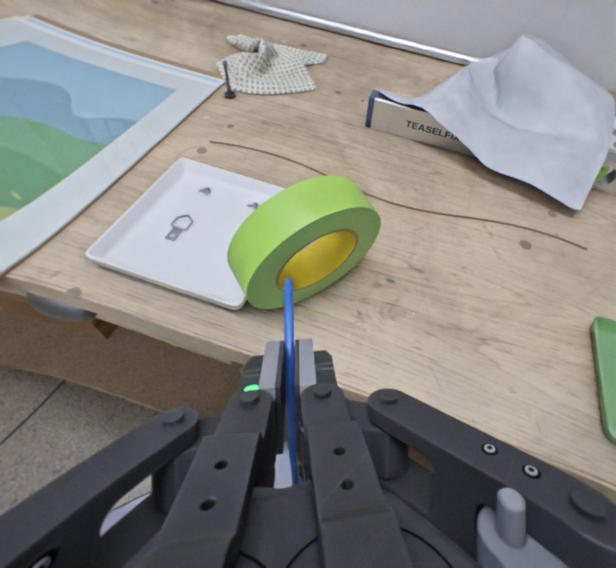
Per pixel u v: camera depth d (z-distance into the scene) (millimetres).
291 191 289
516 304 412
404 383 345
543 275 442
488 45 760
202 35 706
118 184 456
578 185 497
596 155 513
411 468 109
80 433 1042
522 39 536
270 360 133
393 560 56
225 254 407
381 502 68
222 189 466
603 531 71
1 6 652
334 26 759
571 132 531
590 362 379
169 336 372
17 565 72
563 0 680
